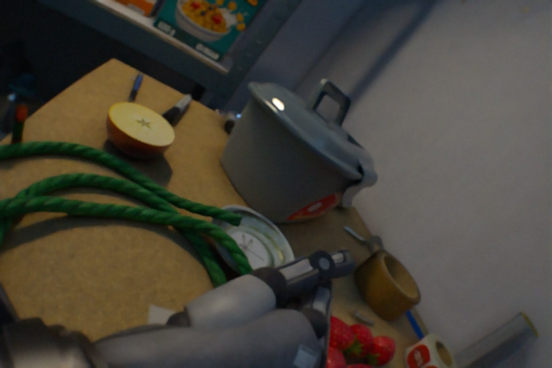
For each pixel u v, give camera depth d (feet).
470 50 1.675
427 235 1.539
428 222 1.568
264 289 0.315
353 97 2.721
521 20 1.306
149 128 0.859
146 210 0.692
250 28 3.272
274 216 1.098
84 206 0.553
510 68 1.349
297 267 0.381
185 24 1.753
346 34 3.374
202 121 1.504
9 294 0.321
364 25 3.090
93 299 0.447
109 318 0.442
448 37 1.900
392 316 1.072
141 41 1.675
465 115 1.584
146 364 0.193
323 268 0.390
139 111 0.897
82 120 0.817
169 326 0.245
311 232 1.308
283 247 0.942
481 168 1.381
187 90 3.594
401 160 1.935
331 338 0.694
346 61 3.105
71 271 0.454
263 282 0.326
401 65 2.290
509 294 0.991
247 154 1.093
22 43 1.950
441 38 1.965
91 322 0.409
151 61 3.224
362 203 2.096
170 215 0.719
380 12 2.902
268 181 1.040
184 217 0.727
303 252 1.120
